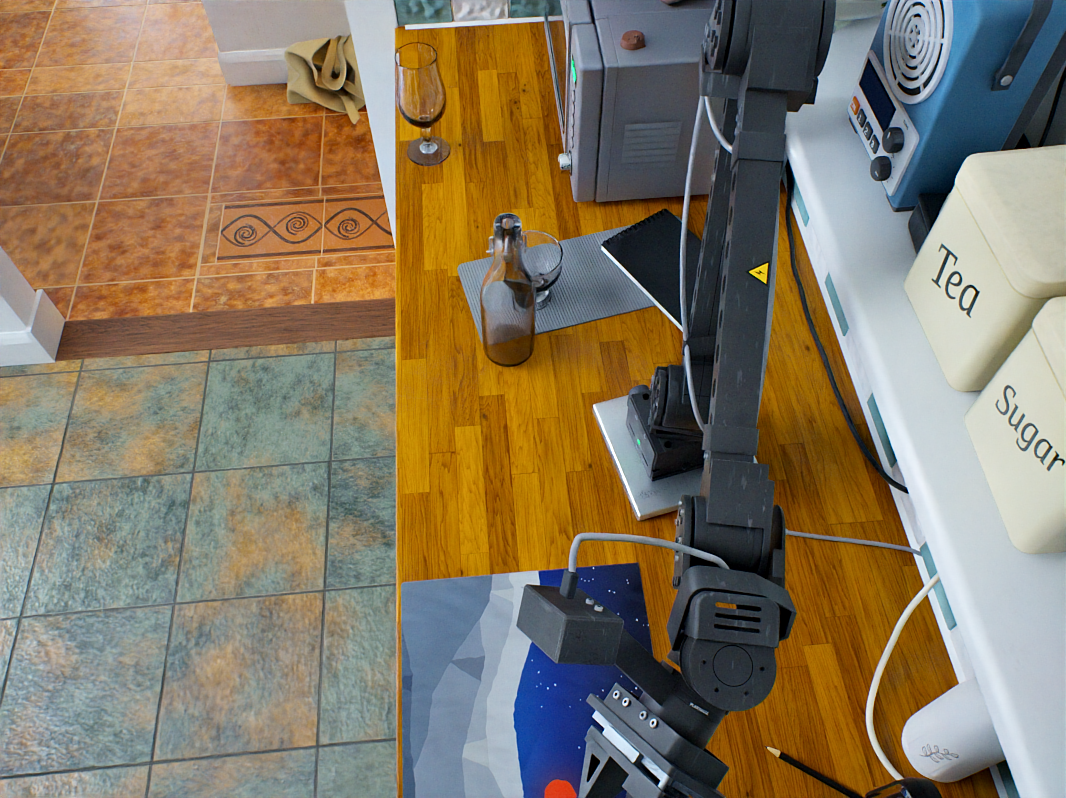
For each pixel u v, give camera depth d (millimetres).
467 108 1475
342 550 2013
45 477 2124
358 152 2747
